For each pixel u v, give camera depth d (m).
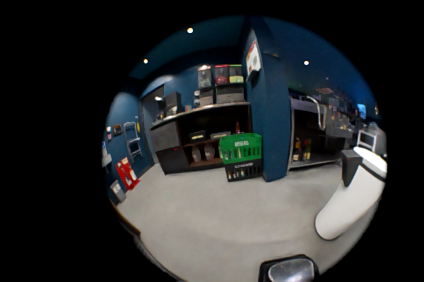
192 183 0.963
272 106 0.619
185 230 0.382
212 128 1.535
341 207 0.178
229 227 0.471
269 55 0.393
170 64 0.617
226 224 0.495
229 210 0.623
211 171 1.233
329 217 0.235
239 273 0.135
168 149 0.995
